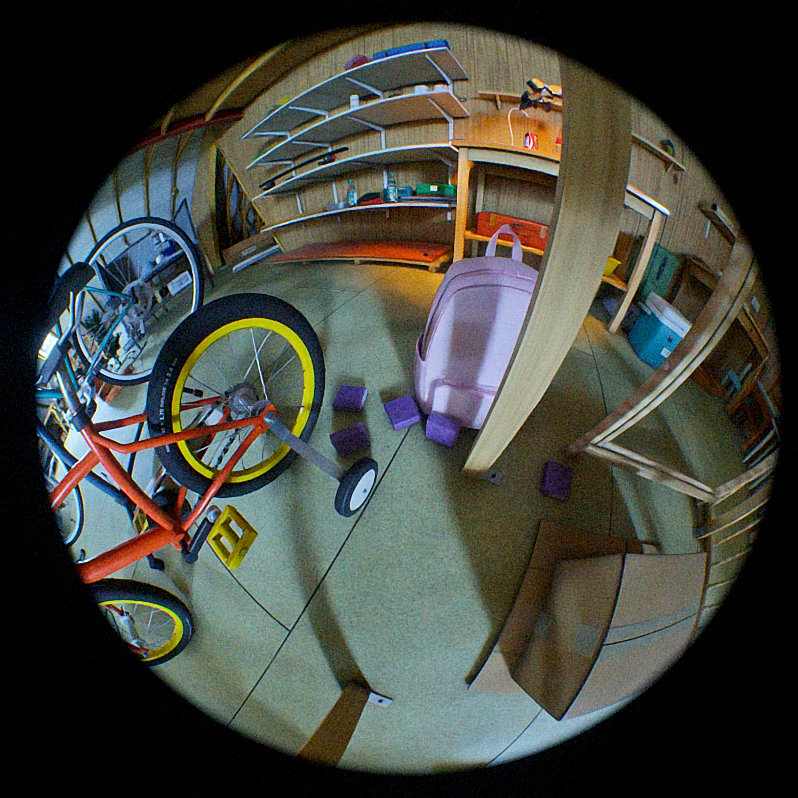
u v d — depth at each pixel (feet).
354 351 2.425
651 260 1.908
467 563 1.110
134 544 0.301
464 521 1.293
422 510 1.357
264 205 5.481
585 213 0.259
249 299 0.832
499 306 0.951
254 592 0.885
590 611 0.451
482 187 3.240
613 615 0.316
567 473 1.350
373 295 3.373
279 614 0.818
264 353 2.529
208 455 1.566
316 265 5.026
